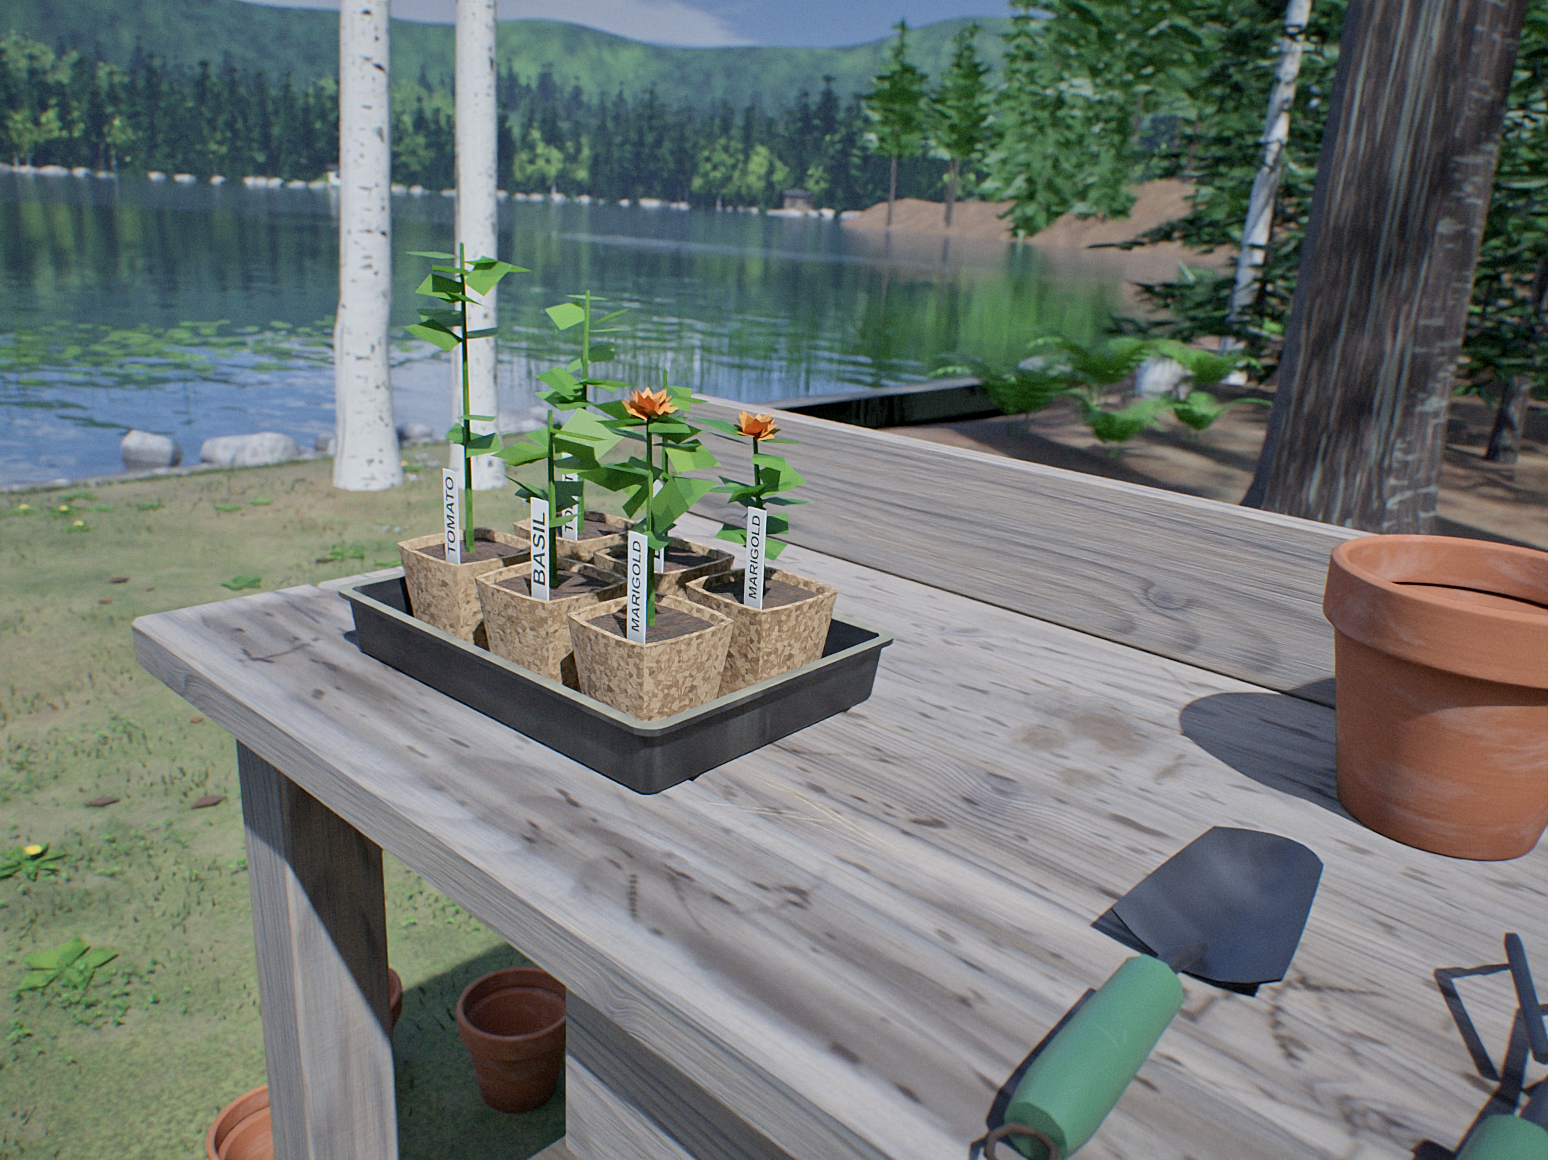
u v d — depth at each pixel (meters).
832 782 0.662
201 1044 1.660
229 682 0.748
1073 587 0.922
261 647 0.804
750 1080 0.452
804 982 0.488
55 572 3.555
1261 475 4.430
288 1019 0.904
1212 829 0.584
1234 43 8.905
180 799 2.307
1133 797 0.662
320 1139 0.928
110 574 3.565
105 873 2.051
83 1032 1.671
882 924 0.531
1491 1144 0.380
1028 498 0.934
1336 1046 0.469
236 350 10.772
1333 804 0.667
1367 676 0.616
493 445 0.760
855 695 0.756
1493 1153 0.375
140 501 4.370
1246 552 0.823
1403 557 0.687
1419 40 3.743
